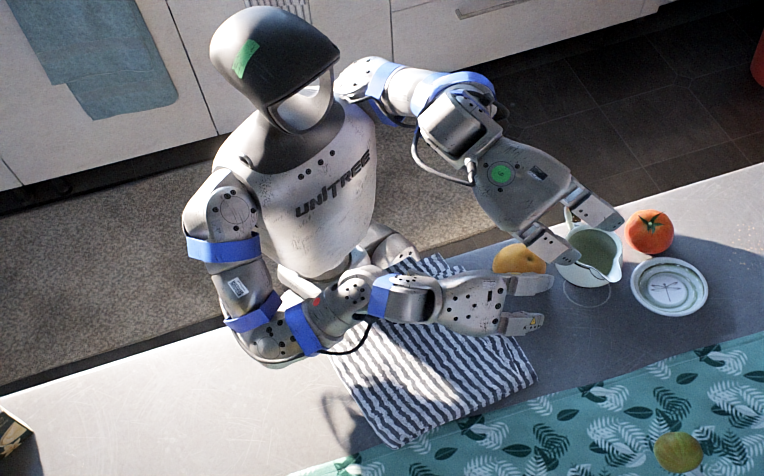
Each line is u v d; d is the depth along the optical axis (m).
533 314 1.049
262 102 0.901
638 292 1.130
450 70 2.373
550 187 0.774
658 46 2.627
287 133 0.967
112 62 1.883
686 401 1.058
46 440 1.065
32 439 1.067
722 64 2.572
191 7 1.888
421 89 1.009
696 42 2.628
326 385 1.088
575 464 1.019
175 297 2.190
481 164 0.782
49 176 2.209
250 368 1.106
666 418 1.046
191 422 1.069
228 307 1.019
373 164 1.136
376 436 1.048
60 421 1.078
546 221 2.283
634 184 2.339
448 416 1.027
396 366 1.067
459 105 0.770
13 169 2.147
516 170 0.775
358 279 0.953
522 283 1.006
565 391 1.070
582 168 2.378
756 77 2.515
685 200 1.227
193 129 2.230
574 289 1.152
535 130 2.463
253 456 1.041
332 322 0.971
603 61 2.604
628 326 1.118
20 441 1.059
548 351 1.102
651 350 1.098
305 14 1.965
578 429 1.042
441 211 2.308
